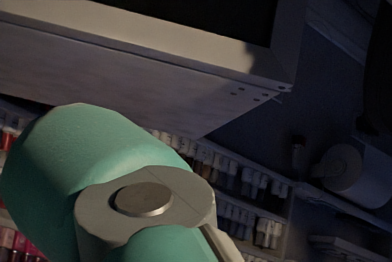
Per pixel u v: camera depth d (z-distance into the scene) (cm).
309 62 315.3
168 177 11.7
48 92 156.4
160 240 10.4
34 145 12.5
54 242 11.9
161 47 124.0
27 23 122.6
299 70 310.5
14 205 12.7
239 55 126.7
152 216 11.0
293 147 302.8
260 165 280.0
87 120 12.6
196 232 10.7
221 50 126.2
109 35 122.4
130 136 12.2
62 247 11.7
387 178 321.6
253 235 290.5
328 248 318.3
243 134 286.4
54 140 12.4
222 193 265.6
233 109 145.7
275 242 289.3
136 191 11.4
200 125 159.6
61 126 12.6
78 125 12.5
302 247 313.6
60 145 12.3
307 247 316.0
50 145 12.4
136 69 134.2
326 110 324.3
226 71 127.4
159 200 11.2
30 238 12.7
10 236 206.7
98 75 140.8
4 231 206.0
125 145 12.0
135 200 11.2
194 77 132.9
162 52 124.4
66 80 146.9
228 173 271.9
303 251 314.1
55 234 11.8
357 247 321.8
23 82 152.9
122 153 11.8
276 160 300.6
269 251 292.6
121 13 123.3
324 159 316.1
